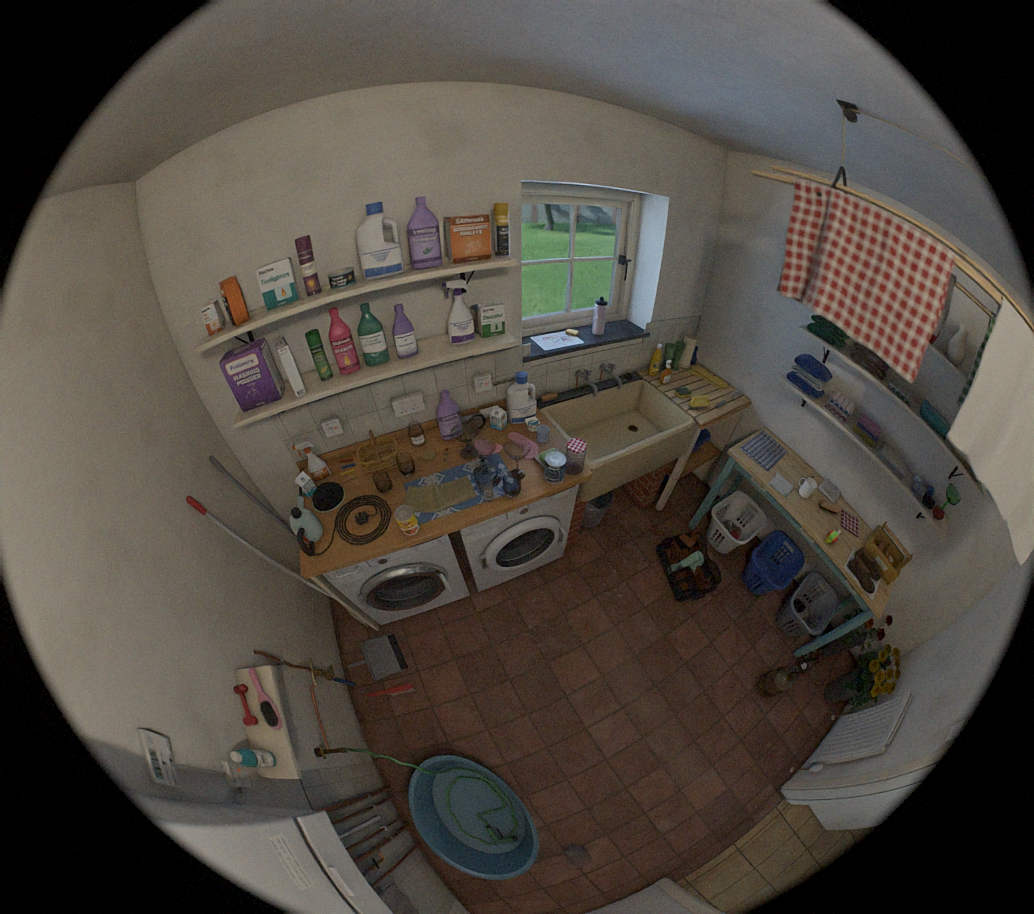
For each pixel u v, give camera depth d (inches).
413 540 46.76
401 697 53.41
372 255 36.25
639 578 75.73
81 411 11.20
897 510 37.16
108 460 15.21
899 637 29.86
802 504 52.56
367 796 27.56
